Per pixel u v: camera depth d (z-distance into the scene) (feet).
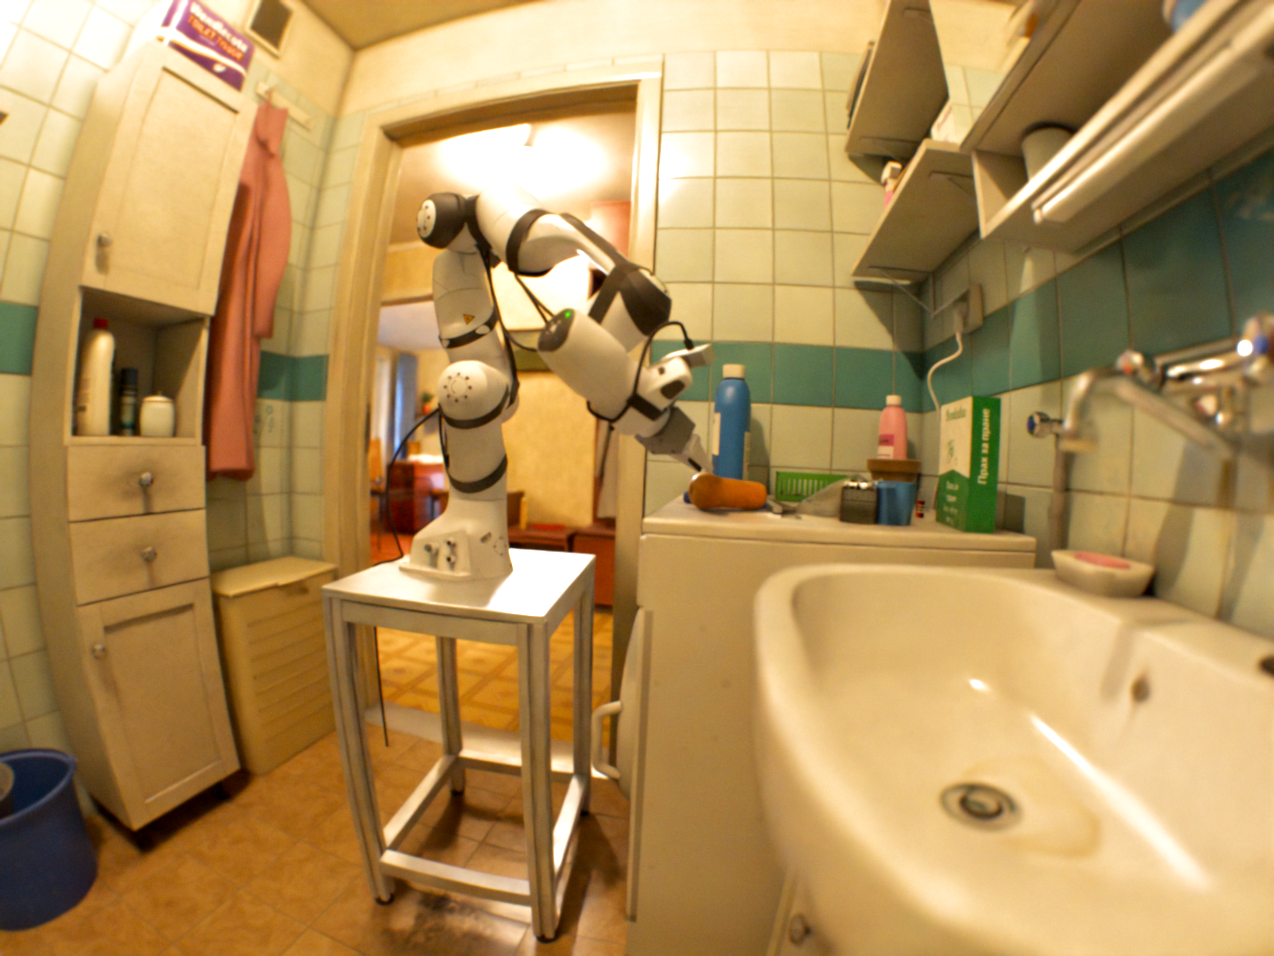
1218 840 0.518
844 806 0.486
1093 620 1.172
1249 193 0.749
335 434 4.808
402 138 4.856
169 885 2.096
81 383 2.253
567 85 4.219
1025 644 1.457
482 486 2.941
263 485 4.588
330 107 4.626
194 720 2.918
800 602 1.599
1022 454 2.259
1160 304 1.222
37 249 2.010
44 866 1.427
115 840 2.234
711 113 4.012
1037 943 0.258
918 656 1.702
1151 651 0.913
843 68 3.763
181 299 2.749
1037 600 1.445
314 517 4.932
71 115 1.927
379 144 4.672
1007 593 1.574
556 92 4.280
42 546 2.172
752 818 2.218
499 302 11.004
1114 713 0.988
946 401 3.316
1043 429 1.769
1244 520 0.891
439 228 2.580
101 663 2.207
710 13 3.964
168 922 1.816
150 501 2.660
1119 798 0.840
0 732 1.759
